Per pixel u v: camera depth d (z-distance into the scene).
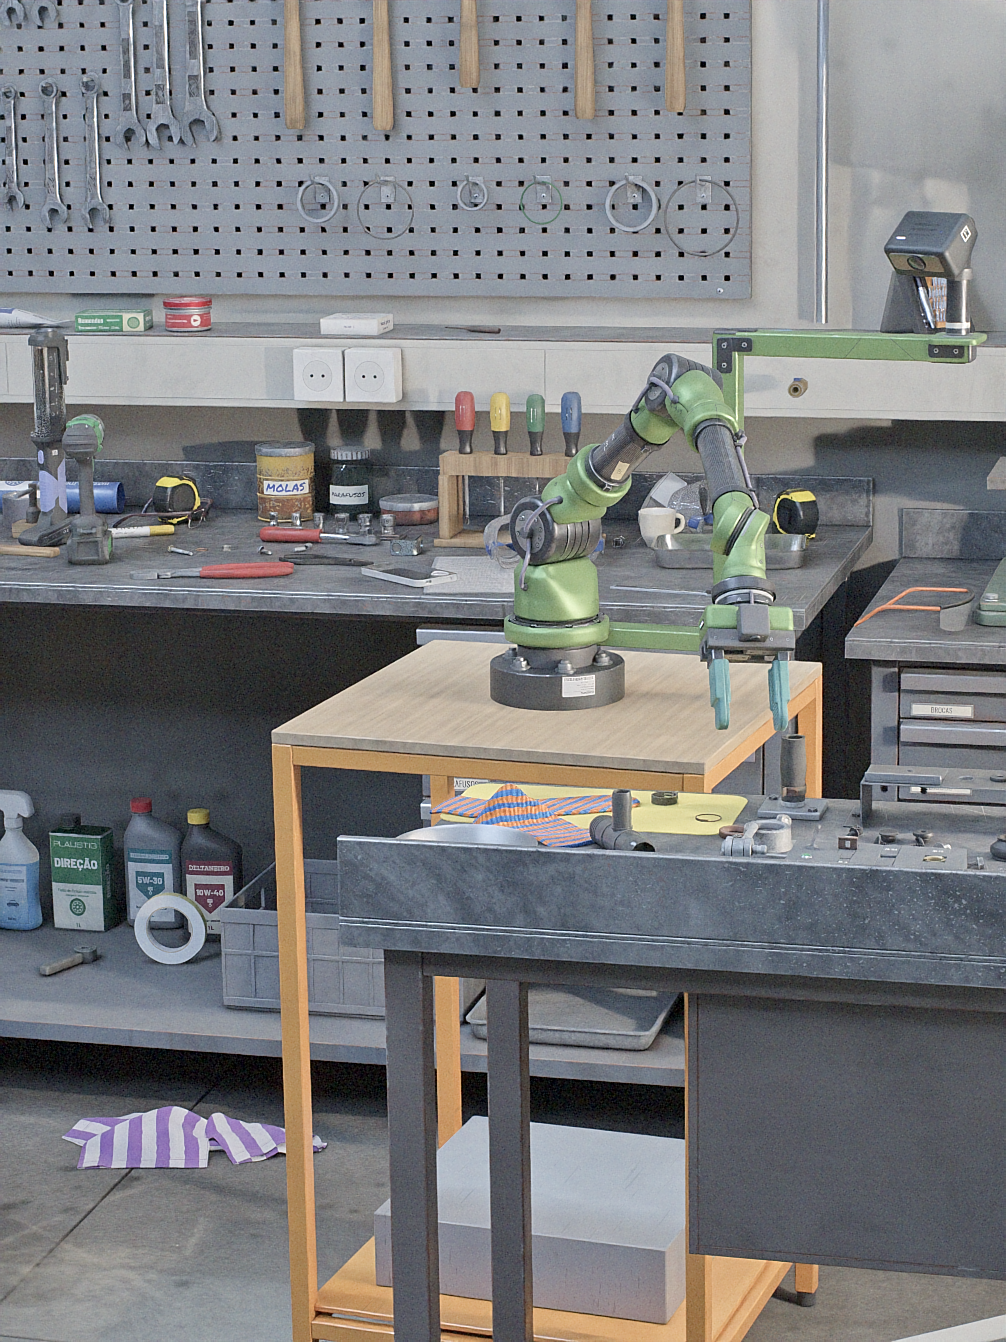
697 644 3.868
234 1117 5.021
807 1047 3.031
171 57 5.215
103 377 5.197
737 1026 3.045
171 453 5.389
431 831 3.211
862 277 5.020
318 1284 4.374
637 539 5.008
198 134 5.232
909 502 5.079
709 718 3.802
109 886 5.432
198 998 5.066
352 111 5.156
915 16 4.910
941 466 5.053
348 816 5.450
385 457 5.291
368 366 5.028
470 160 5.123
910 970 2.897
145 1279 4.400
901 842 3.255
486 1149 4.184
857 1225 3.058
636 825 3.333
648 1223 3.927
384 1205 4.000
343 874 3.022
